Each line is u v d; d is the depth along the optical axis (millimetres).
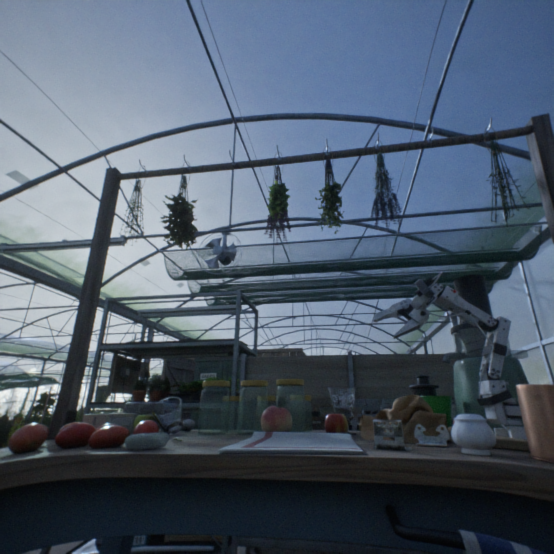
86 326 1103
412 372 2293
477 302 1040
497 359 775
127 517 618
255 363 2472
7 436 9777
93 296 1141
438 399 957
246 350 2780
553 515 537
